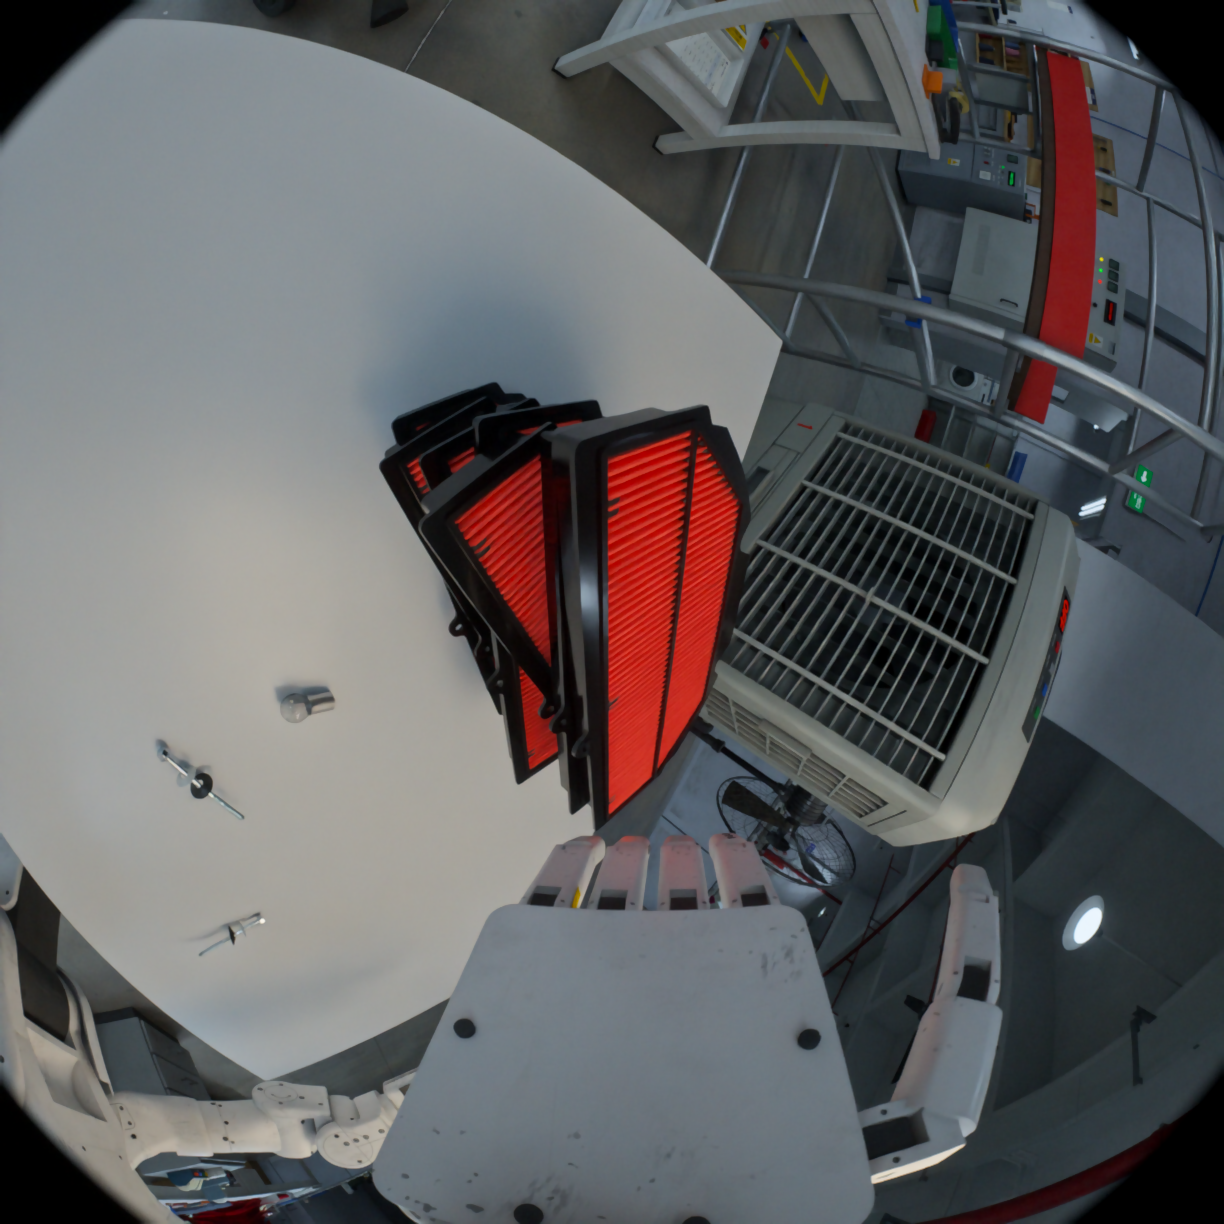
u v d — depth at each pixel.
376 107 0.141
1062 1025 1.635
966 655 0.794
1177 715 0.752
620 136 0.888
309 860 0.377
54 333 0.088
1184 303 0.983
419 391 0.275
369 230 0.192
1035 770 4.740
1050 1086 0.925
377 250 0.203
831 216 1.753
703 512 0.235
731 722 1.169
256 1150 0.176
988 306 2.027
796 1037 0.058
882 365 3.260
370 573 0.313
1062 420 4.300
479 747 0.502
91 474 0.140
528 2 0.459
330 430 0.244
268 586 0.257
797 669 0.837
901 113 0.471
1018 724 0.631
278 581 0.261
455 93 0.575
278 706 0.296
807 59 1.010
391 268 0.216
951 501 0.972
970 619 0.808
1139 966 1.257
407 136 0.166
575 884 0.128
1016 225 1.669
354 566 0.301
